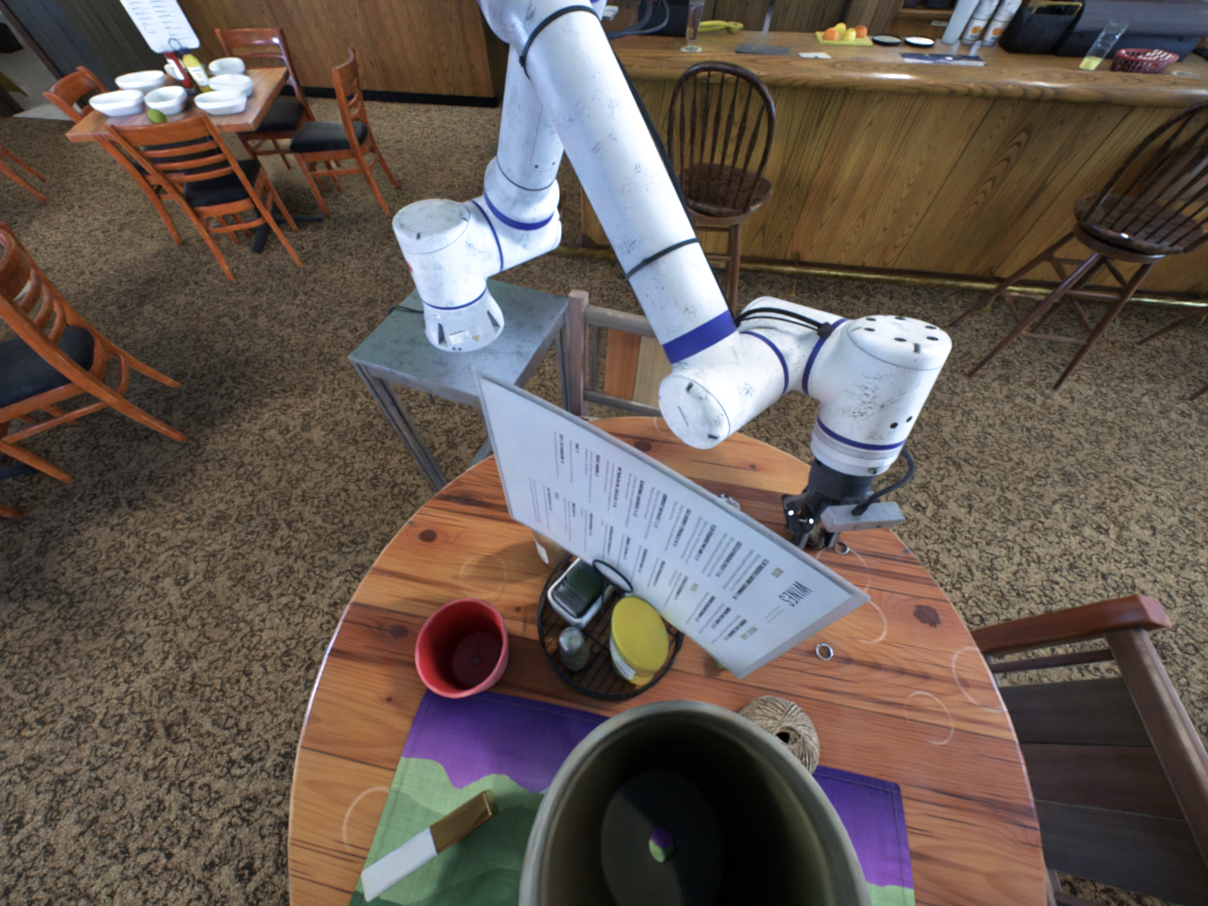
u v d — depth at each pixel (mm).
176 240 2952
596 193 462
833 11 2929
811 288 2755
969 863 474
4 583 1685
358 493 1914
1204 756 525
